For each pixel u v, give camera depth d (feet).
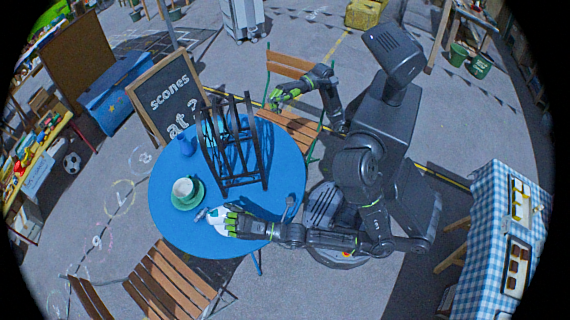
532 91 7.422
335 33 9.716
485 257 2.244
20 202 5.504
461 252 3.492
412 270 4.357
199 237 2.702
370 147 1.934
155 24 12.394
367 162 1.850
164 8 5.930
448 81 7.797
